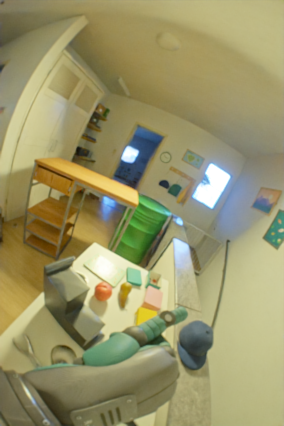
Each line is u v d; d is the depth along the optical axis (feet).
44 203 4.658
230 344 3.252
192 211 10.993
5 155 3.228
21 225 4.896
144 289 2.420
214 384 2.265
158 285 2.592
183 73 4.212
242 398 1.092
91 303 1.683
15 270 3.194
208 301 6.164
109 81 7.266
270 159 6.204
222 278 5.937
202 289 7.327
